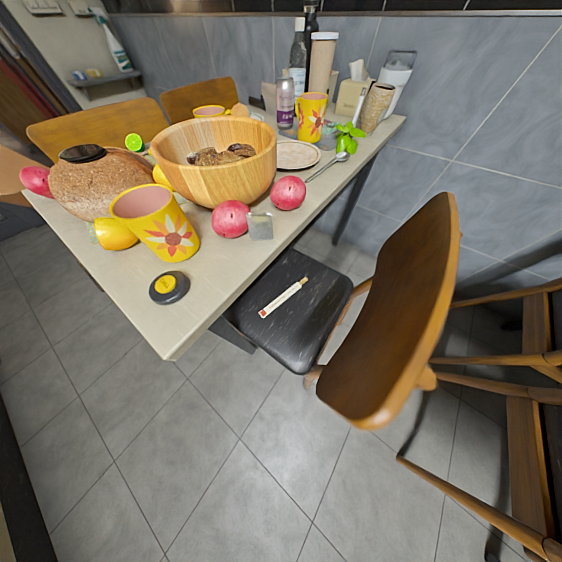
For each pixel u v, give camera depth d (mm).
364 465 678
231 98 871
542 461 408
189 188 286
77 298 1088
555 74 457
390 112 628
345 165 471
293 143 516
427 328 172
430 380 173
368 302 370
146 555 573
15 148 2302
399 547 575
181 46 1027
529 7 422
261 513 617
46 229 1437
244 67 899
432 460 683
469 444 707
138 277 283
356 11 575
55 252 1298
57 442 726
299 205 356
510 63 482
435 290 201
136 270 290
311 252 1267
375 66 632
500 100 530
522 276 801
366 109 519
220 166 255
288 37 719
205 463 687
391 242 416
